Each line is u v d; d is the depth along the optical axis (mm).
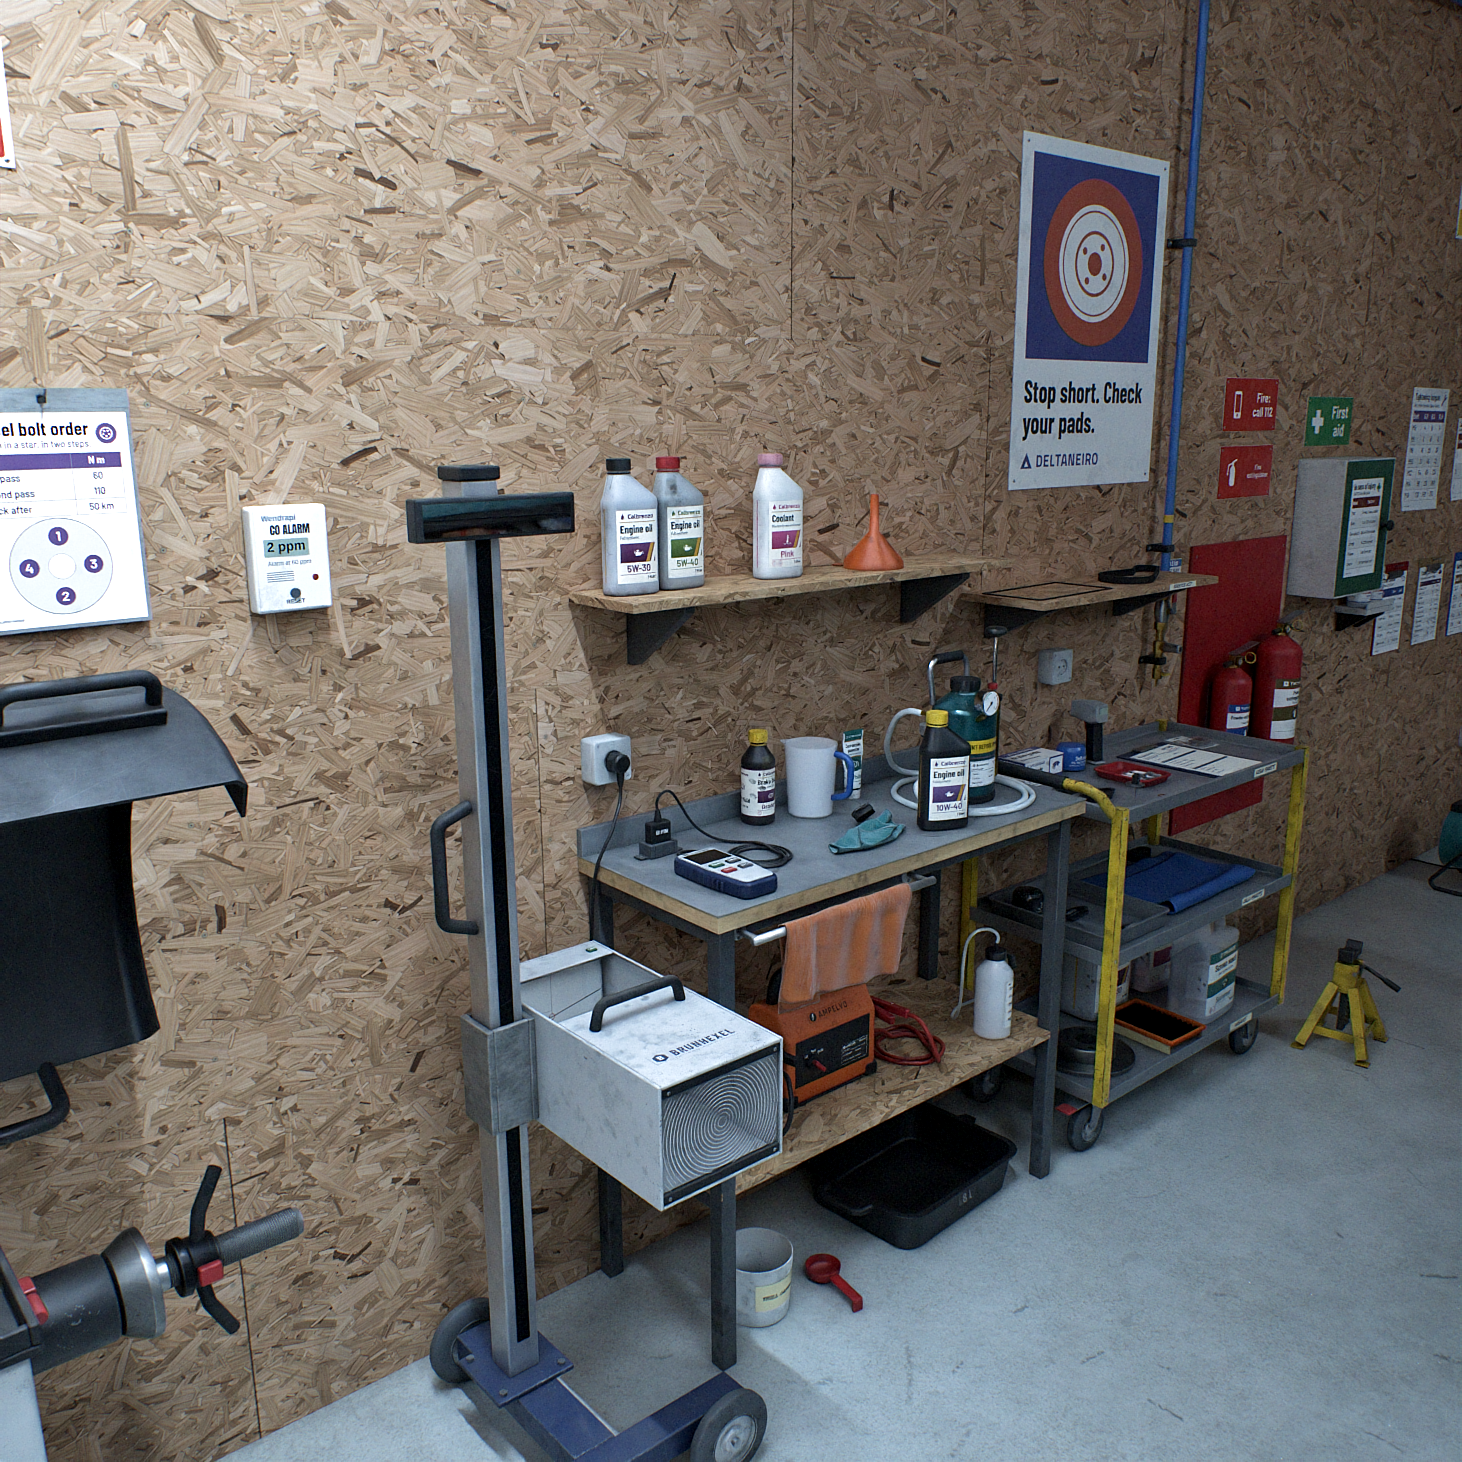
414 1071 2346
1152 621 3650
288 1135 2206
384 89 1993
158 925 2000
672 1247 2800
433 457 2156
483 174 2123
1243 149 3528
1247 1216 2893
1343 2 3727
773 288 2558
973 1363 2450
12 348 1733
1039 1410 2332
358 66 1961
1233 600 3895
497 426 2222
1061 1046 3259
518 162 2159
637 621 2441
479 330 2168
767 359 2580
